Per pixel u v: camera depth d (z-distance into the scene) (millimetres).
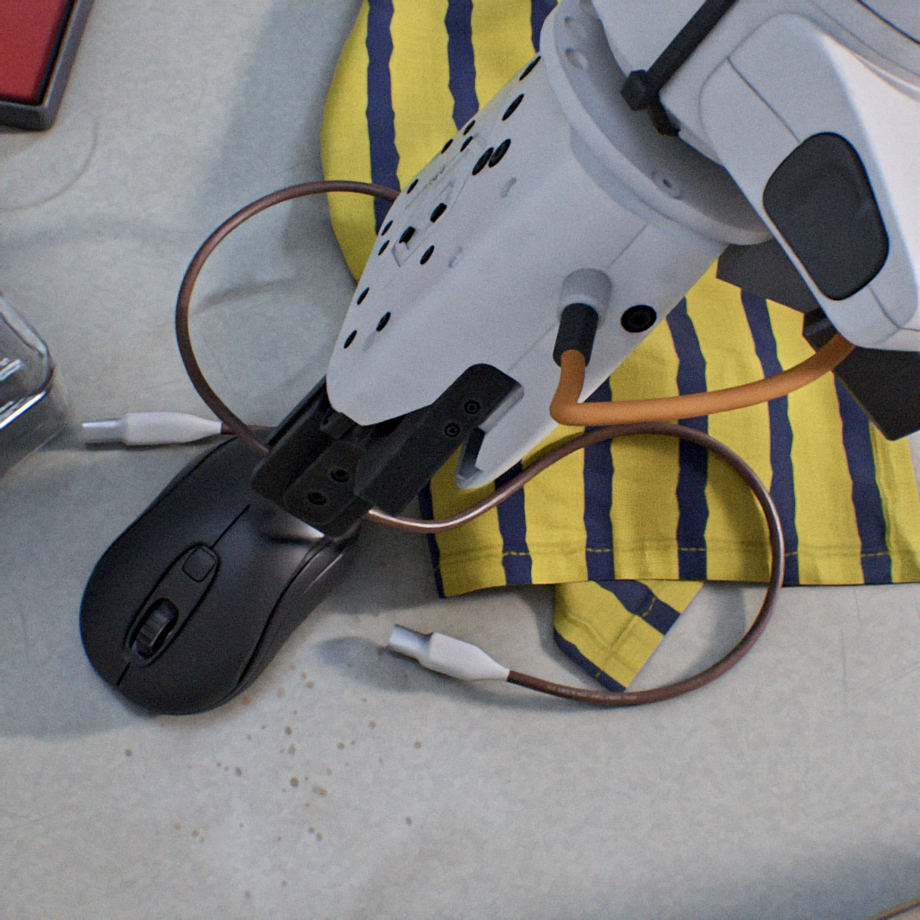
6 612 586
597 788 571
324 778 570
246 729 575
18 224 635
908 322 368
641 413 388
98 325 622
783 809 570
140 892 556
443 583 582
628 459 595
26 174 642
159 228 636
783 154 379
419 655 576
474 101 652
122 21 666
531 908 557
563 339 398
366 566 595
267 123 652
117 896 555
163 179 643
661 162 416
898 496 607
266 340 622
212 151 647
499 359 433
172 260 632
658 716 580
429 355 436
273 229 637
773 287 452
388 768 571
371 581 593
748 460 596
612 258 413
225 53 662
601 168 410
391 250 480
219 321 624
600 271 415
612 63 429
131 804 565
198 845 561
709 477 595
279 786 568
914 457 614
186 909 554
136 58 660
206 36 664
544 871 561
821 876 563
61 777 567
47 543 594
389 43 652
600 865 563
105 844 560
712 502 595
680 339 602
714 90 382
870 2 364
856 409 617
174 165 645
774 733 579
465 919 556
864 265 370
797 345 622
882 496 607
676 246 412
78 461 605
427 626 588
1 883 555
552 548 587
